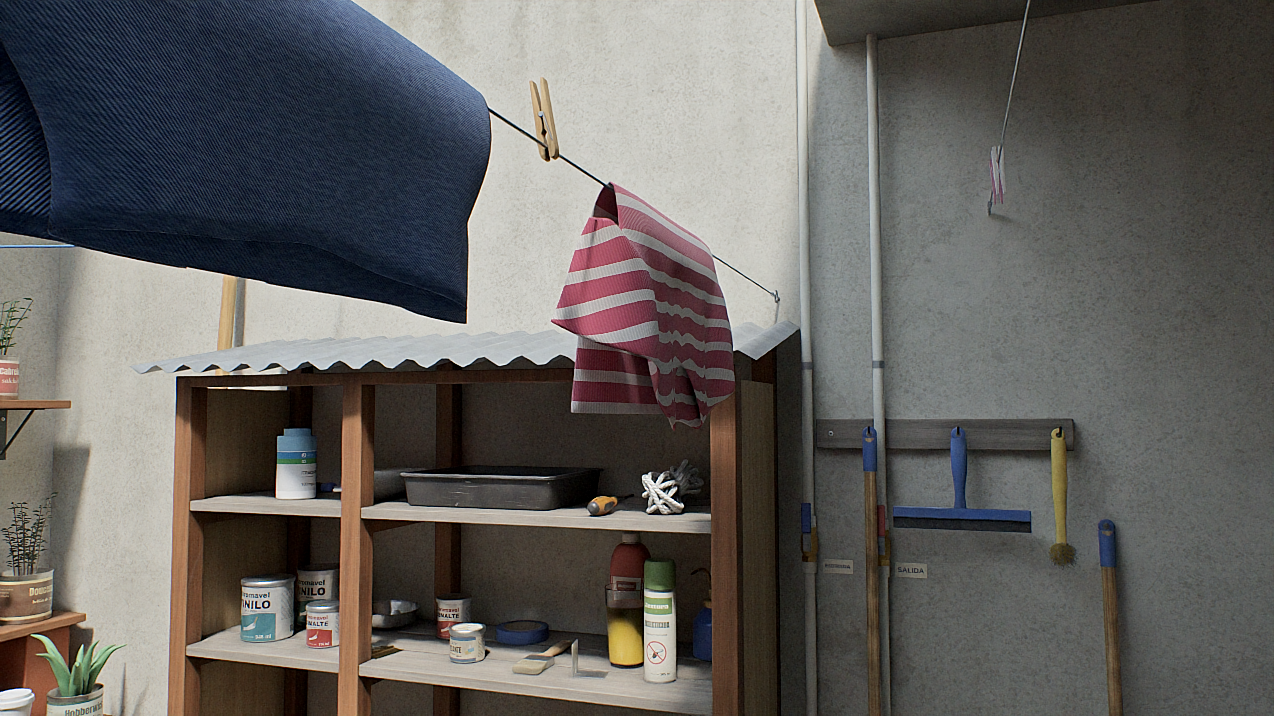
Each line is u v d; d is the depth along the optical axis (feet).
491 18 6.926
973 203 5.649
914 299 5.739
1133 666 5.210
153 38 1.187
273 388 7.450
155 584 7.771
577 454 6.481
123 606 7.882
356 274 1.635
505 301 6.750
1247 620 5.031
